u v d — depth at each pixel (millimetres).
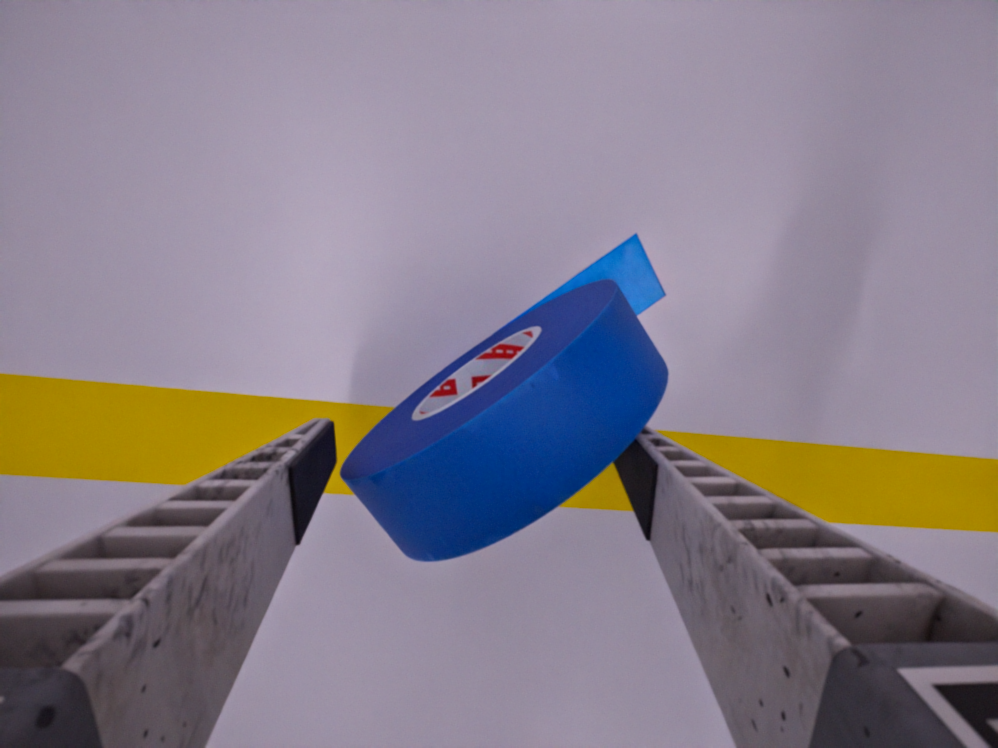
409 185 182
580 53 184
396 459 115
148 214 171
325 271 181
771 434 217
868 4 197
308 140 175
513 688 215
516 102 183
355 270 183
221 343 180
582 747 224
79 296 171
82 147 165
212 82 168
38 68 161
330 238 180
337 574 197
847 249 210
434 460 109
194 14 165
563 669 218
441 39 177
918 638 67
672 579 101
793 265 208
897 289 216
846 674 54
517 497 111
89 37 161
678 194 197
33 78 161
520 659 214
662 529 107
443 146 182
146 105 166
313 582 196
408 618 204
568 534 209
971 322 224
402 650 206
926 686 51
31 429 174
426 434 119
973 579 244
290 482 105
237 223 175
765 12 192
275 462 104
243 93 170
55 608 59
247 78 170
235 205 174
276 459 111
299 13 169
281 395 185
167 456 182
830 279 211
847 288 213
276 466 102
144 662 60
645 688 225
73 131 164
